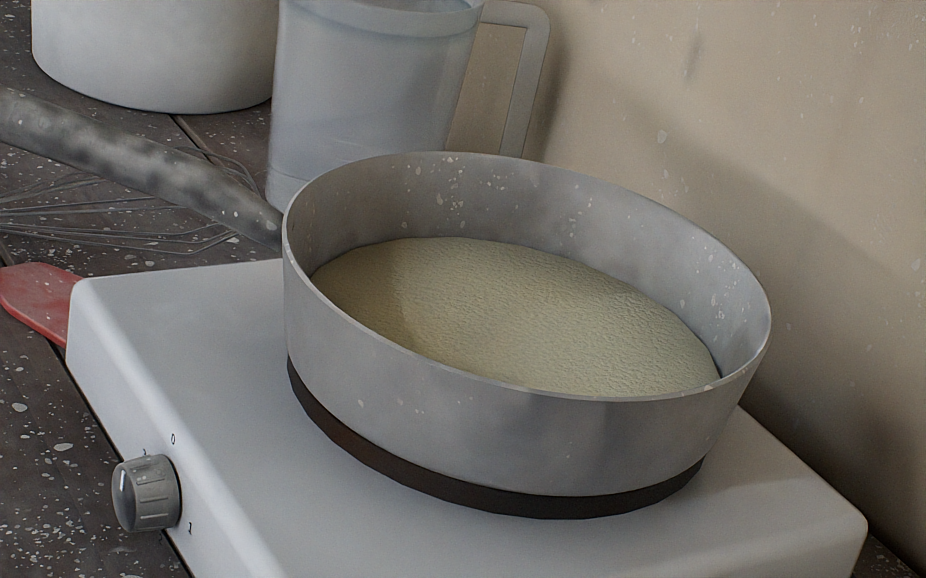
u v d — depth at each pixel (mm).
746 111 771
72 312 657
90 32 943
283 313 664
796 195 748
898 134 690
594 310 672
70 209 836
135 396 602
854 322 724
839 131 720
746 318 639
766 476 625
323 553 529
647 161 840
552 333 645
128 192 866
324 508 551
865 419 724
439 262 685
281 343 643
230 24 949
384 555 534
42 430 659
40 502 617
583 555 556
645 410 545
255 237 615
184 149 930
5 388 680
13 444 647
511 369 613
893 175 695
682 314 683
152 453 592
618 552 562
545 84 913
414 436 556
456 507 567
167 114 969
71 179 867
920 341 692
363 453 578
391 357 542
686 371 641
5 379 686
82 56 954
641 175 846
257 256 830
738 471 625
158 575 593
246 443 576
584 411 537
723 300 661
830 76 721
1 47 1011
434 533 551
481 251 703
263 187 905
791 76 742
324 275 655
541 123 920
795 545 593
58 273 765
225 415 589
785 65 745
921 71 676
